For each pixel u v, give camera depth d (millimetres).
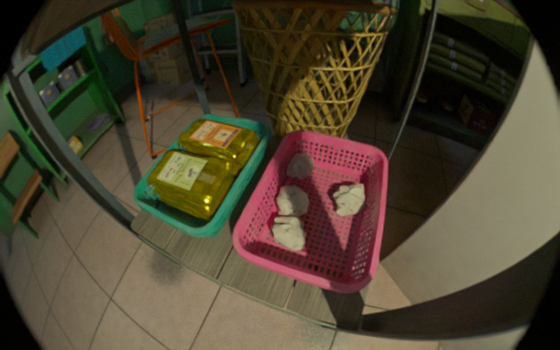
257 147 428
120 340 391
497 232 182
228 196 357
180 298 504
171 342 416
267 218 399
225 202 349
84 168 279
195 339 429
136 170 841
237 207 429
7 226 547
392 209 646
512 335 114
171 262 576
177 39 619
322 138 441
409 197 668
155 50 601
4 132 416
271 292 319
